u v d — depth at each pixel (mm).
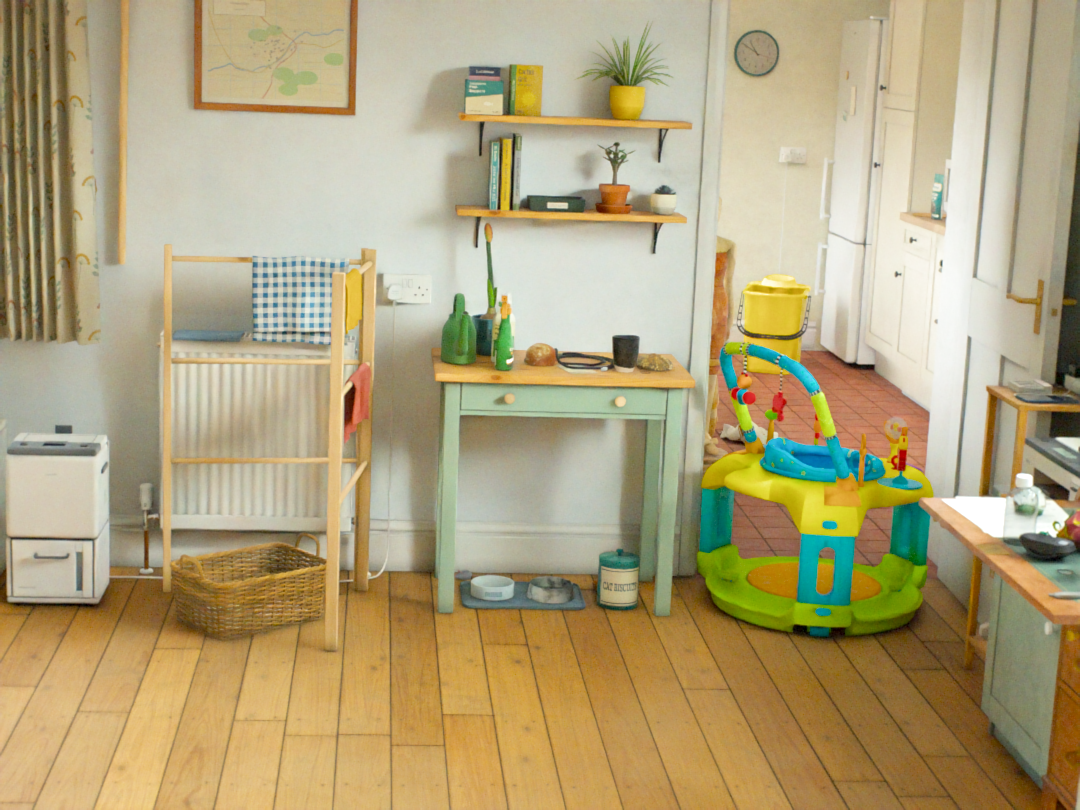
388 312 5676
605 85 5596
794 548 6285
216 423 5584
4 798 3992
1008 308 5323
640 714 4661
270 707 4599
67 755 4242
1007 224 5358
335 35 5487
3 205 5414
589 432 5803
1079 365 4947
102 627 5152
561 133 5613
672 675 4961
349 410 5272
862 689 4914
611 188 5523
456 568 5833
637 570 5516
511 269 5682
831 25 10159
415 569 5822
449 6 5512
